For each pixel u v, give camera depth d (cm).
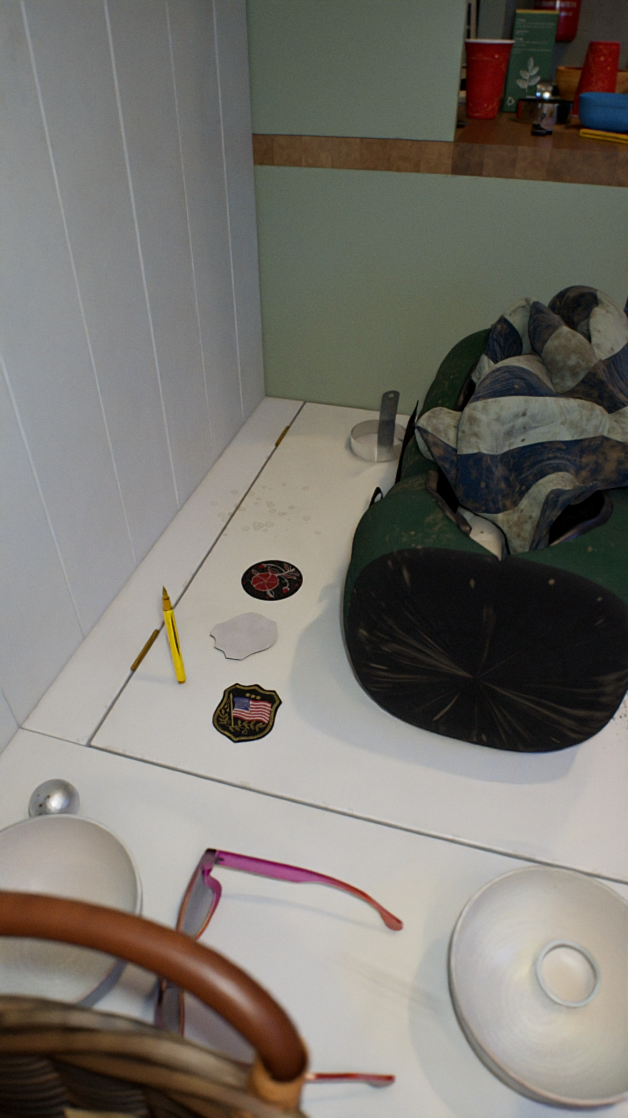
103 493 76.4
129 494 82.3
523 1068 44.5
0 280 54.8
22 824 53.0
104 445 74.9
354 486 101.3
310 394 121.3
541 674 55.1
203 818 61.0
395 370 114.0
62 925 28.2
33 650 68.7
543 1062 45.2
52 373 63.7
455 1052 46.8
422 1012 48.9
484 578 52.7
